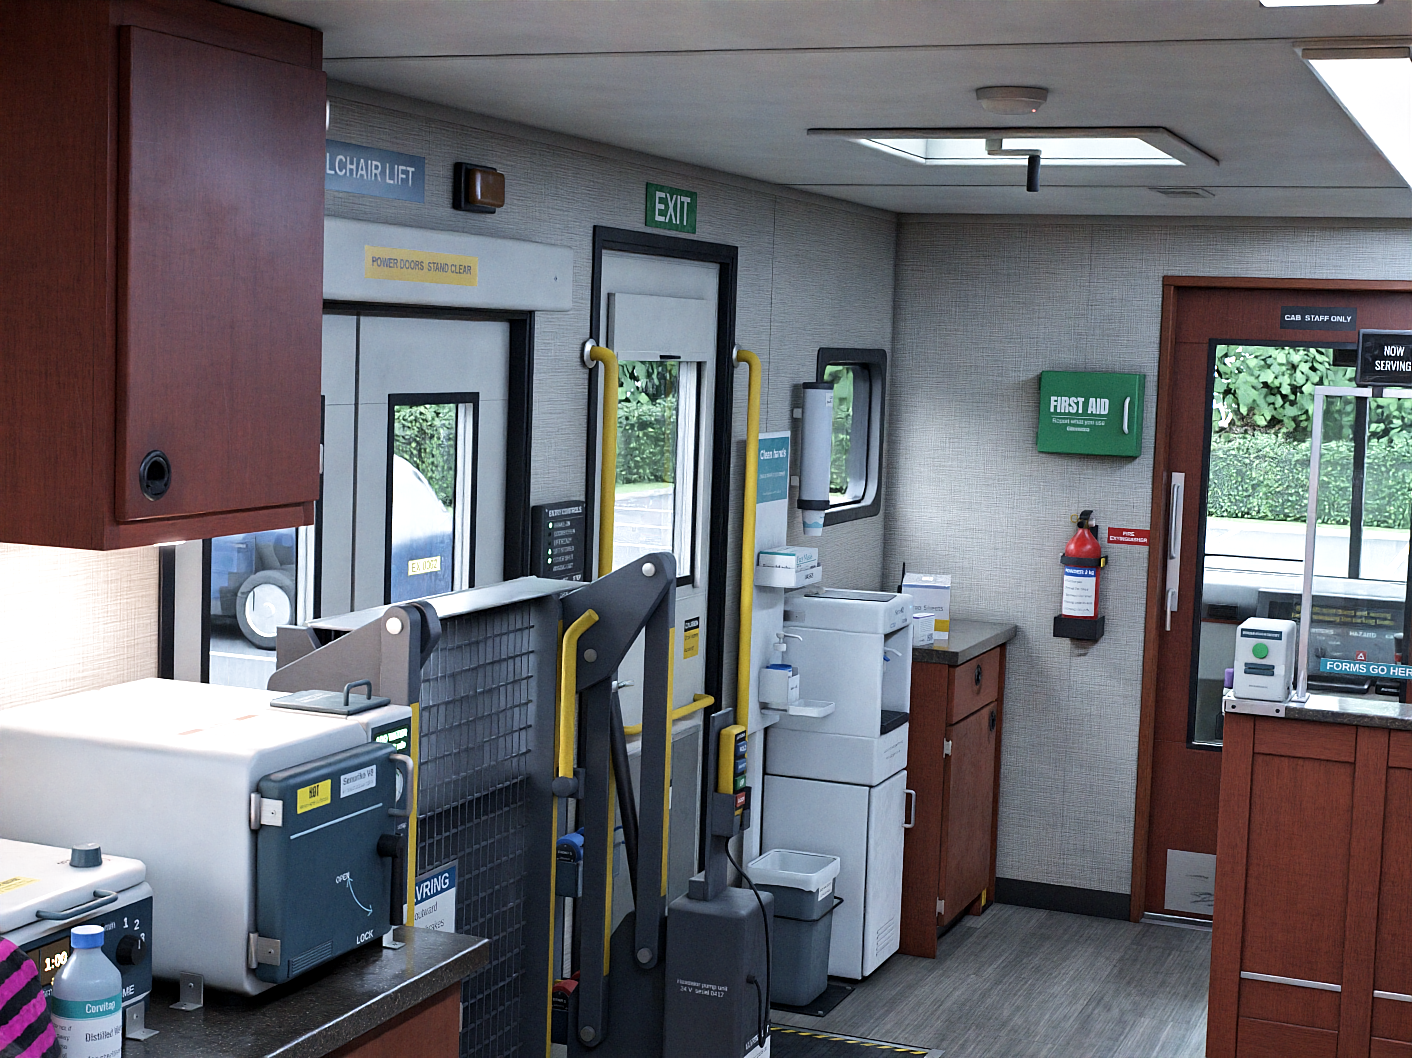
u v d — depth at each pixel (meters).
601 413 4.743
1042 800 6.600
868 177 5.279
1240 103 3.480
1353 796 4.823
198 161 2.697
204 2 2.721
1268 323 6.330
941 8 2.611
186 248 2.685
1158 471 6.383
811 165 4.981
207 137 2.711
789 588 5.927
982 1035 5.387
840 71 3.246
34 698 2.976
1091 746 6.530
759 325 5.568
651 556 4.079
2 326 2.640
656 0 2.625
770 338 5.649
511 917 4.153
